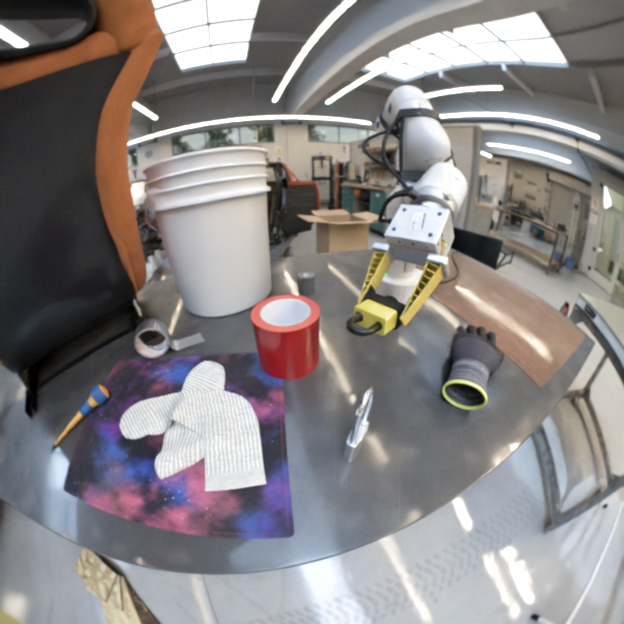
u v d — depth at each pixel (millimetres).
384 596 407
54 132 106
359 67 2233
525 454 777
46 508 98
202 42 2052
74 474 186
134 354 430
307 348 357
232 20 1488
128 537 143
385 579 477
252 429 298
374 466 252
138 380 368
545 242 5701
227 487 227
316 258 861
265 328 331
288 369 366
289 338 331
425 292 272
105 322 541
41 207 171
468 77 2821
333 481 240
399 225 305
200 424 292
